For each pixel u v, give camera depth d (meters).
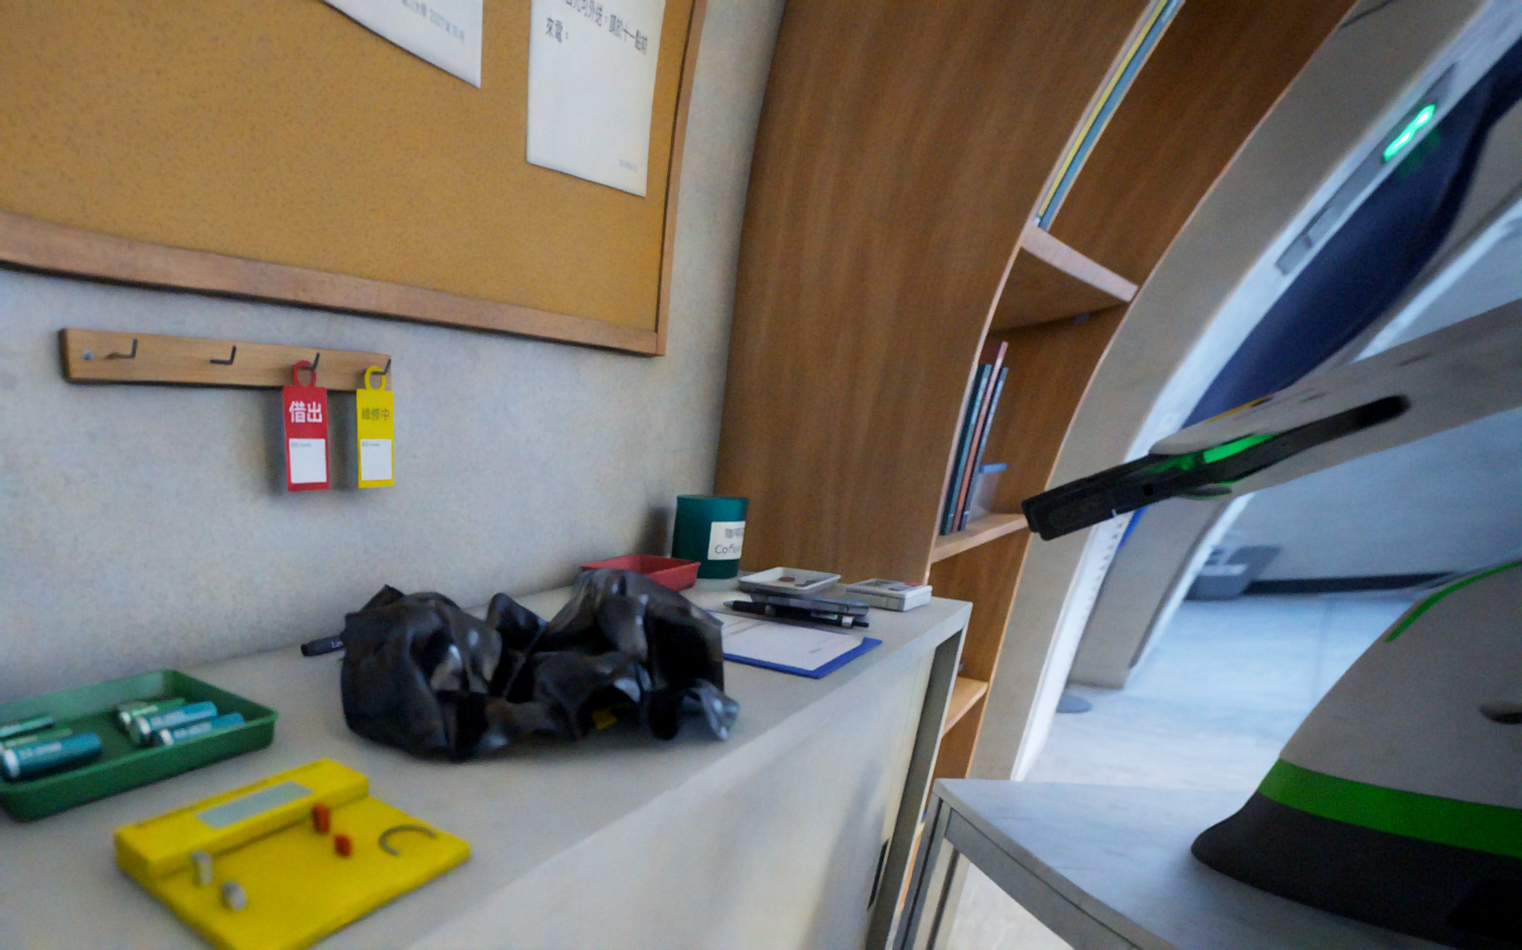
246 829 0.328
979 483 1.552
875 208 0.930
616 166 0.798
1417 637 0.635
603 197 0.798
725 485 1.133
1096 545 1.711
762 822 0.595
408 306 0.650
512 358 0.778
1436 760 0.626
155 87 0.479
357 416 0.630
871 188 0.930
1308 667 3.308
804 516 1.068
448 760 0.437
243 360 0.561
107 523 0.533
